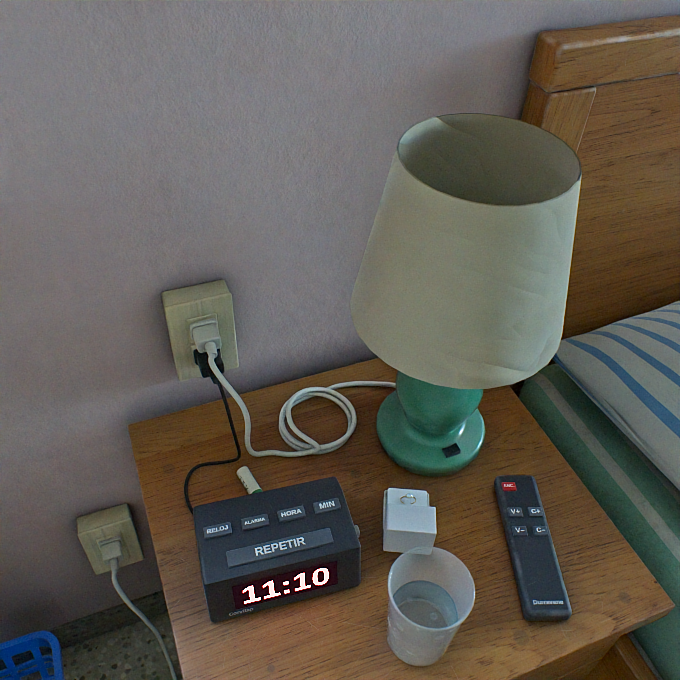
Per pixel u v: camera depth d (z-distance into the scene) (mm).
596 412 911
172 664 1130
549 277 550
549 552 683
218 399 871
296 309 815
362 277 623
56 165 586
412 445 761
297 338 850
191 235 687
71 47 527
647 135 783
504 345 570
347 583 659
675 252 969
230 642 624
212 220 684
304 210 719
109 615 1125
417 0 609
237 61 584
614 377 826
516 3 648
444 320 557
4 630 1046
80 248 649
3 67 519
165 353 782
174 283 719
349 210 742
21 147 564
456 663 619
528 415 834
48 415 779
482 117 602
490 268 524
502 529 720
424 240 530
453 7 626
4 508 857
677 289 1041
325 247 765
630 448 870
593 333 888
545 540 692
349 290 827
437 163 640
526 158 616
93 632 1143
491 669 617
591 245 884
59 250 642
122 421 832
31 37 512
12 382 727
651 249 942
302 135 657
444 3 620
